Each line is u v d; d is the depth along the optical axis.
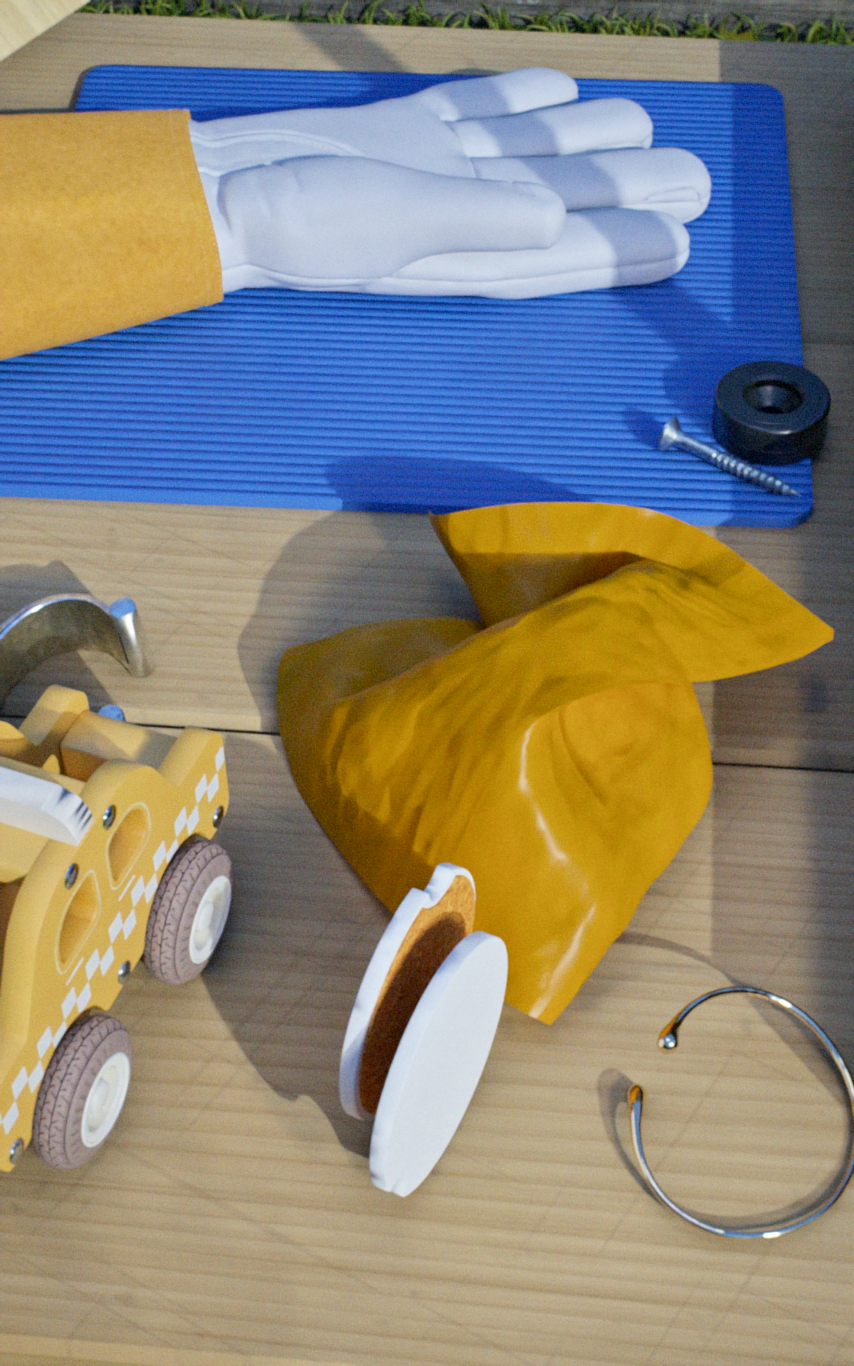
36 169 0.756
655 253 0.780
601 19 2.361
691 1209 0.541
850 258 0.810
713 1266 0.530
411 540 0.707
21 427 0.742
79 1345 0.519
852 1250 0.533
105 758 0.575
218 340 0.773
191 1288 0.528
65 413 0.747
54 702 0.578
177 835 0.566
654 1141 0.554
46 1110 0.525
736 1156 0.551
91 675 0.668
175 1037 0.577
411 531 0.710
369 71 0.901
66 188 0.751
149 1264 0.532
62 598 0.658
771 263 0.801
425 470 0.725
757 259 0.803
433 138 0.812
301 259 0.761
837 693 0.659
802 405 0.722
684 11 2.345
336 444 0.734
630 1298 0.525
